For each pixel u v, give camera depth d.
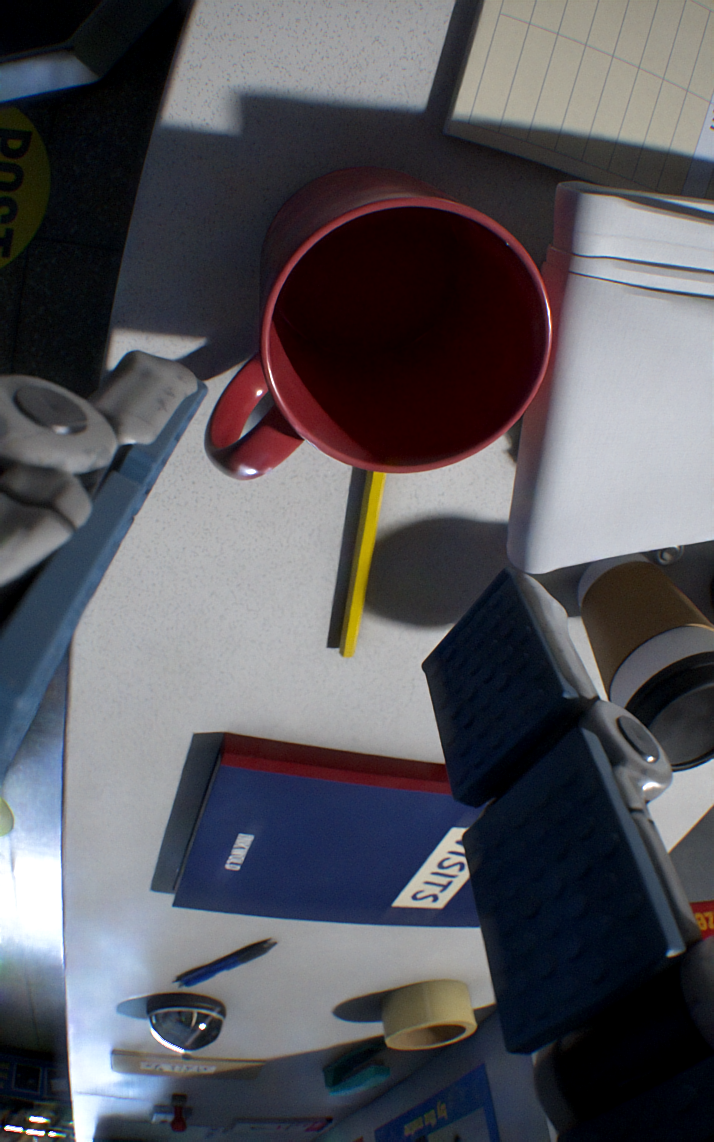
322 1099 0.991
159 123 0.224
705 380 0.214
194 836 0.465
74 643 0.366
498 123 0.228
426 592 0.368
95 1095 0.934
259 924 0.566
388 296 0.271
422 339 0.283
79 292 1.125
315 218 0.180
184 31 0.203
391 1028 0.661
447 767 0.109
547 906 0.077
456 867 0.507
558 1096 0.064
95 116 0.945
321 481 0.324
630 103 0.222
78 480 0.063
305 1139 1.236
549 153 0.235
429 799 0.449
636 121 0.227
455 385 0.241
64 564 0.053
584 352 0.202
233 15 0.201
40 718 1.718
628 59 0.211
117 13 0.677
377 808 0.449
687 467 0.240
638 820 0.076
